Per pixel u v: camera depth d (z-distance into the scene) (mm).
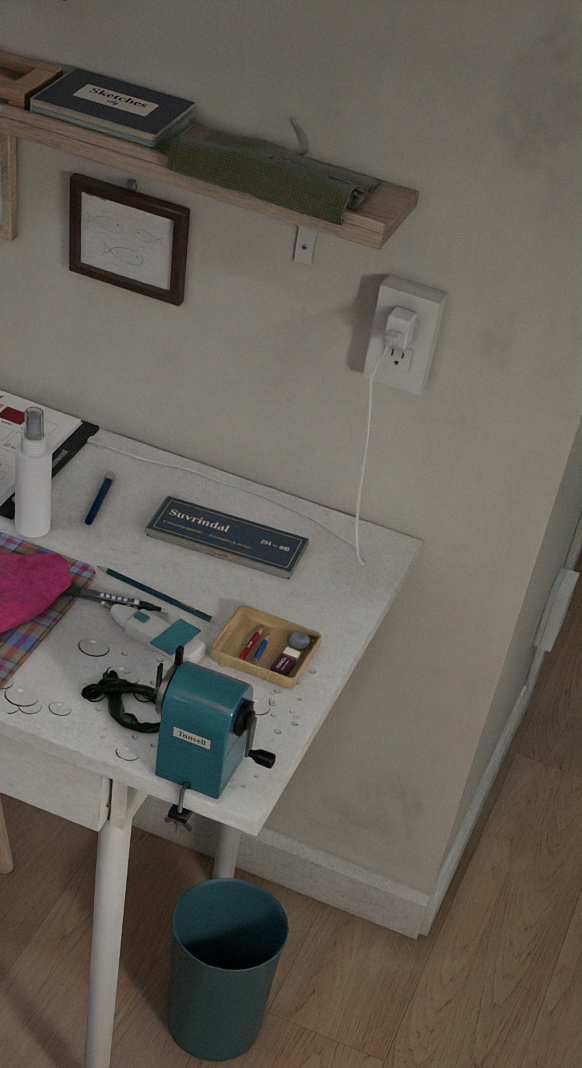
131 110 1611
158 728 1580
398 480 1867
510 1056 2251
